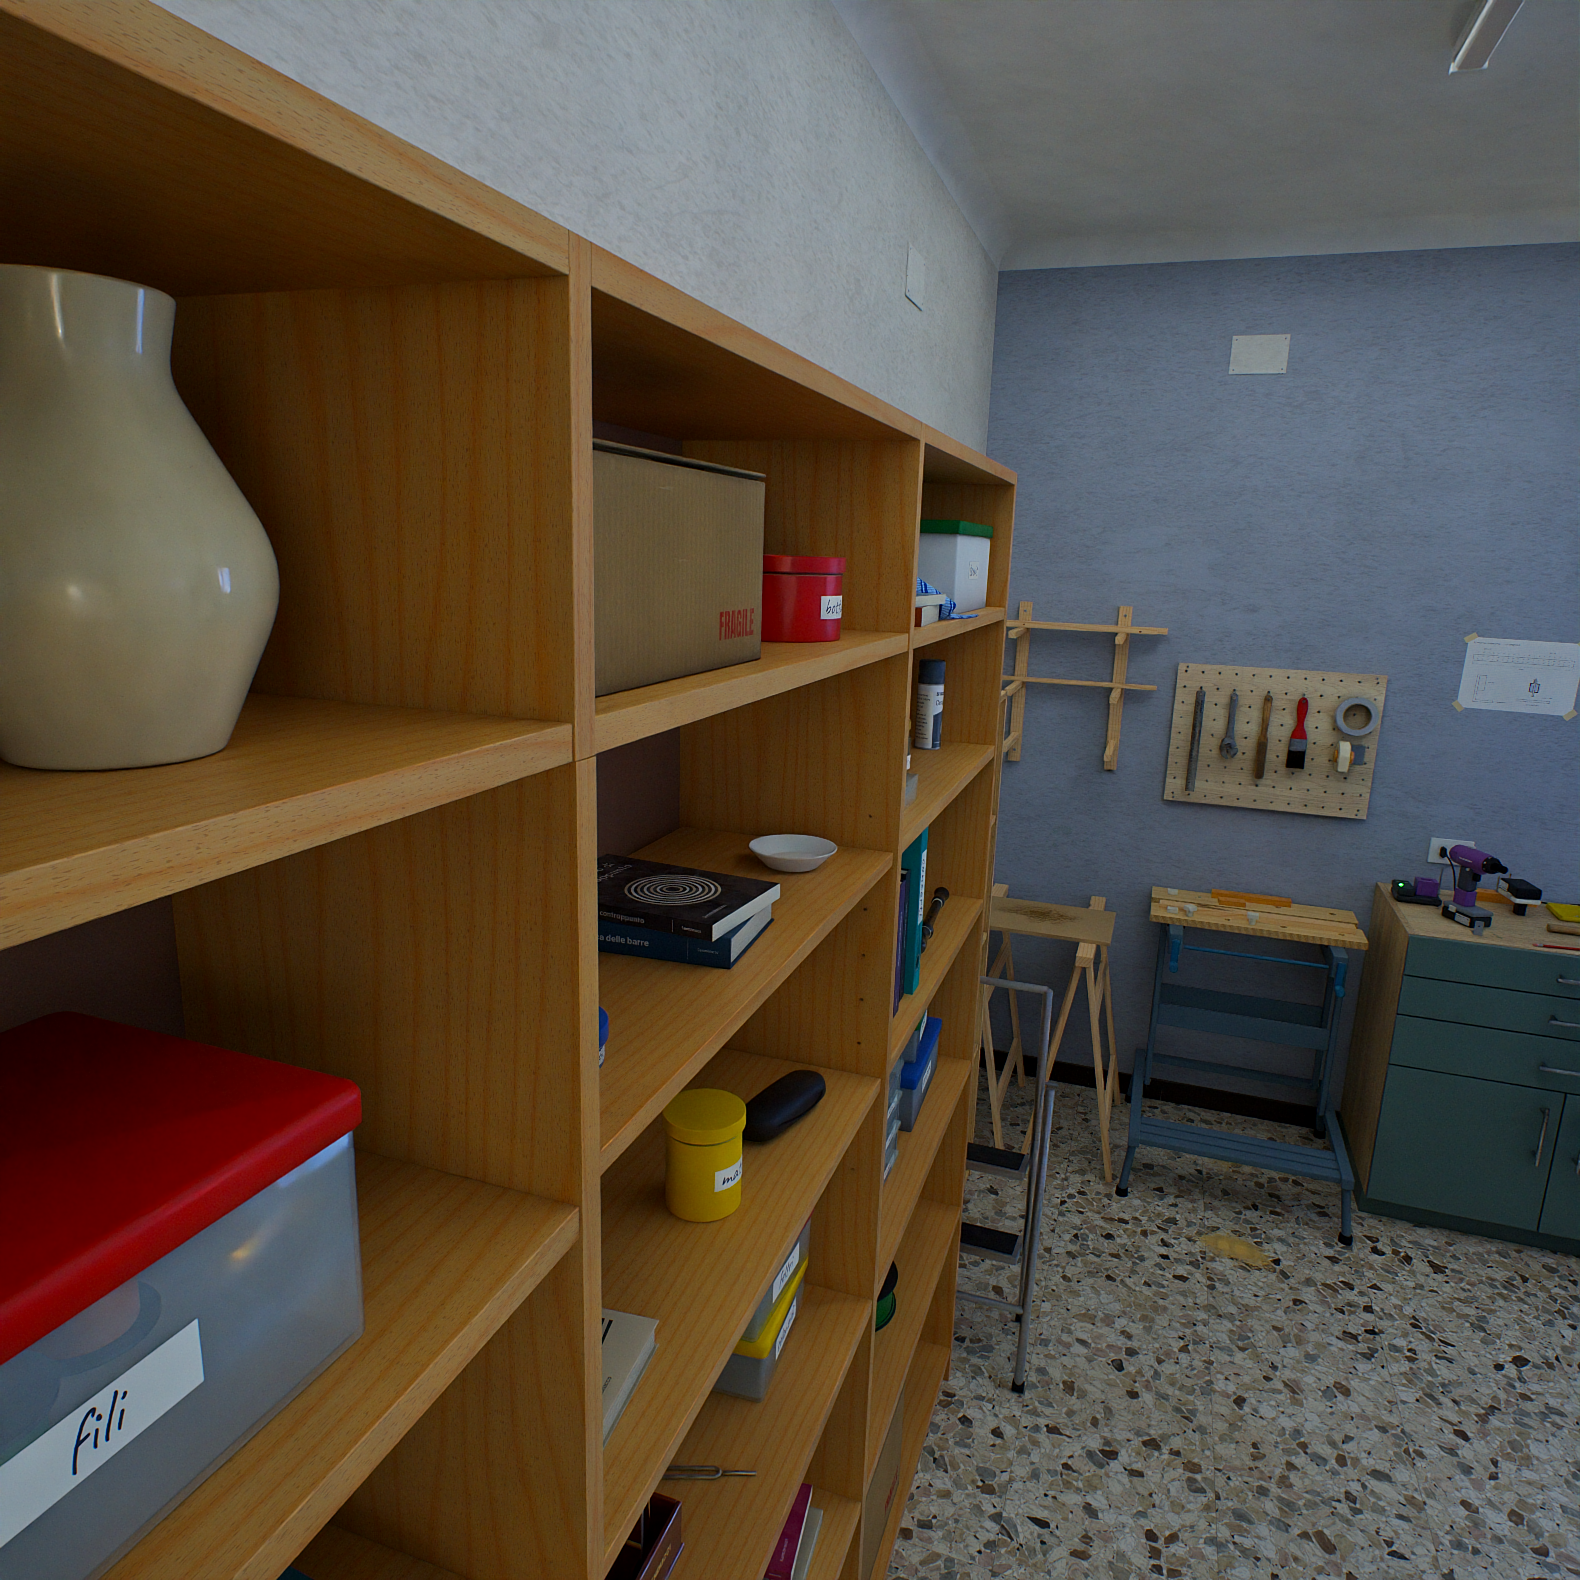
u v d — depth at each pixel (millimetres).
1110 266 3282
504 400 562
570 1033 630
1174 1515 2115
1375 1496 2173
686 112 1326
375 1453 490
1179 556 3380
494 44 969
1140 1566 2005
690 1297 1016
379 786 446
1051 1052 3213
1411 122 2330
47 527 389
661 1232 1111
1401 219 2971
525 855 615
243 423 620
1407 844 3328
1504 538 3085
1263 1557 2032
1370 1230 3045
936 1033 2141
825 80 1769
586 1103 644
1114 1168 3313
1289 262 3125
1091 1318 2655
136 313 419
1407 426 3109
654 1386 907
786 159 1645
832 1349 1431
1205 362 3248
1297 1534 2082
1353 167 2603
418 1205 649
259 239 489
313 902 676
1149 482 3366
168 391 437
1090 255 3287
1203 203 2901
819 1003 1461
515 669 593
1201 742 3445
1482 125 2333
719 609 850
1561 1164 2874
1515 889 3055
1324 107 2268
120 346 417
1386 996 3072
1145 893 3625
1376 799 3332
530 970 630
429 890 643
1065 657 3558
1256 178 2699
